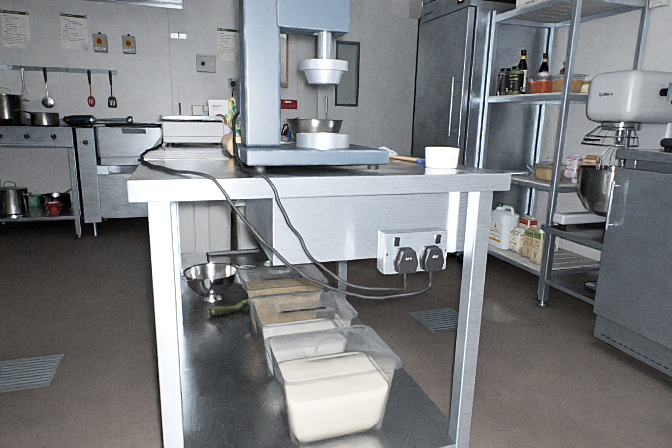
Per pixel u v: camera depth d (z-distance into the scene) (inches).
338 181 36.60
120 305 99.52
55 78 166.31
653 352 75.60
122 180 153.14
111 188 152.63
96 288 108.83
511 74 113.54
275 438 47.75
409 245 38.16
